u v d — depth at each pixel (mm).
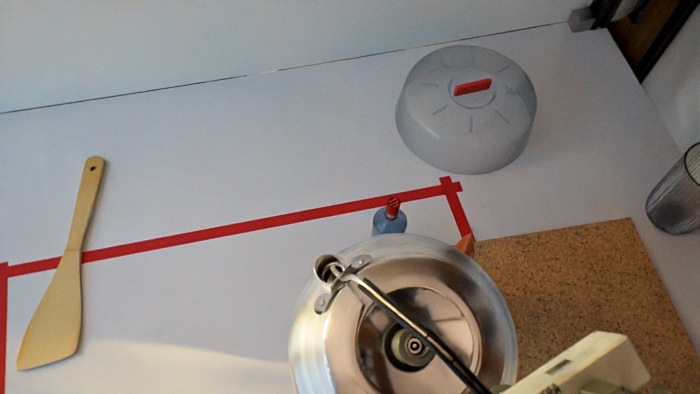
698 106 1236
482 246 807
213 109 913
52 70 851
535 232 819
